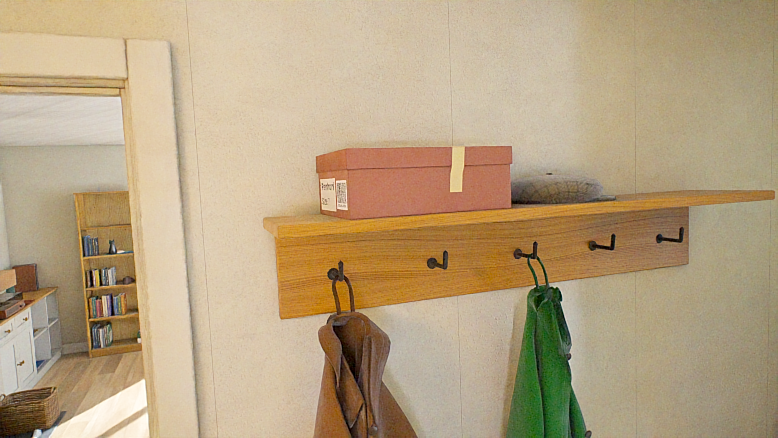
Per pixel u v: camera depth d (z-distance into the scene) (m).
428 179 0.831
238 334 0.941
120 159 5.706
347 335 0.923
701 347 1.385
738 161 1.393
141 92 0.845
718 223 1.380
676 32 1.283
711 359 1.402
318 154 0.974
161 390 0.884
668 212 1.284
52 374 5.009
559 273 1.173
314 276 0.966
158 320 0.876
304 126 0.961
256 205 0.938
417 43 1.033
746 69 1.382
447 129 1.069
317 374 1.000
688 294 1.355
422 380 1.084
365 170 0.787
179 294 0.885
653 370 1.326
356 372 0.912
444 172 0.842
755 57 1.392
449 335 1.101
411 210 0.822
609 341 1.266
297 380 0.986
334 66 0.975
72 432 3.770
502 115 1.115
